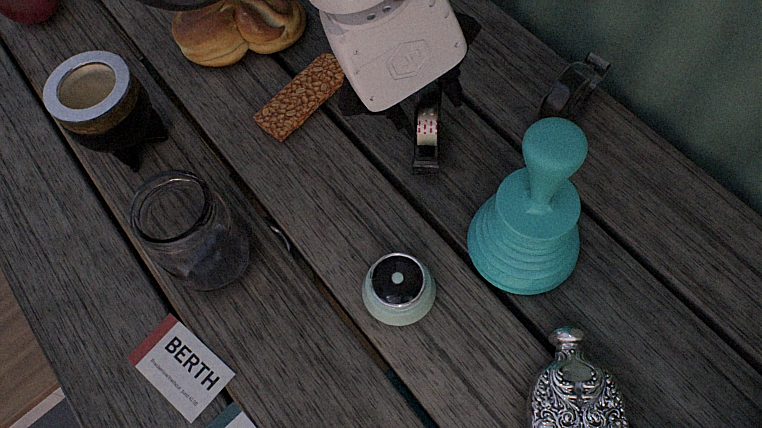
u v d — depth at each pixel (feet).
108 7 2.431
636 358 1.656
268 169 2.021
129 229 1.957
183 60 2.268
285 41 2.201
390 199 1.937
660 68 1.891
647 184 1.896
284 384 1.693
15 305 2.372
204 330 1.781
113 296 1.851
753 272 1.742
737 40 1.613
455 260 1.826
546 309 1.737
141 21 2.377
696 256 1.777
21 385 2.223
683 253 1.784
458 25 1.535
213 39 2.128
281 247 1.887
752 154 1.814
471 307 1.756
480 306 1.756
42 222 1.989
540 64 2.140
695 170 1.906
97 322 1.816
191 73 2.236
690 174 1.901
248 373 1.714
